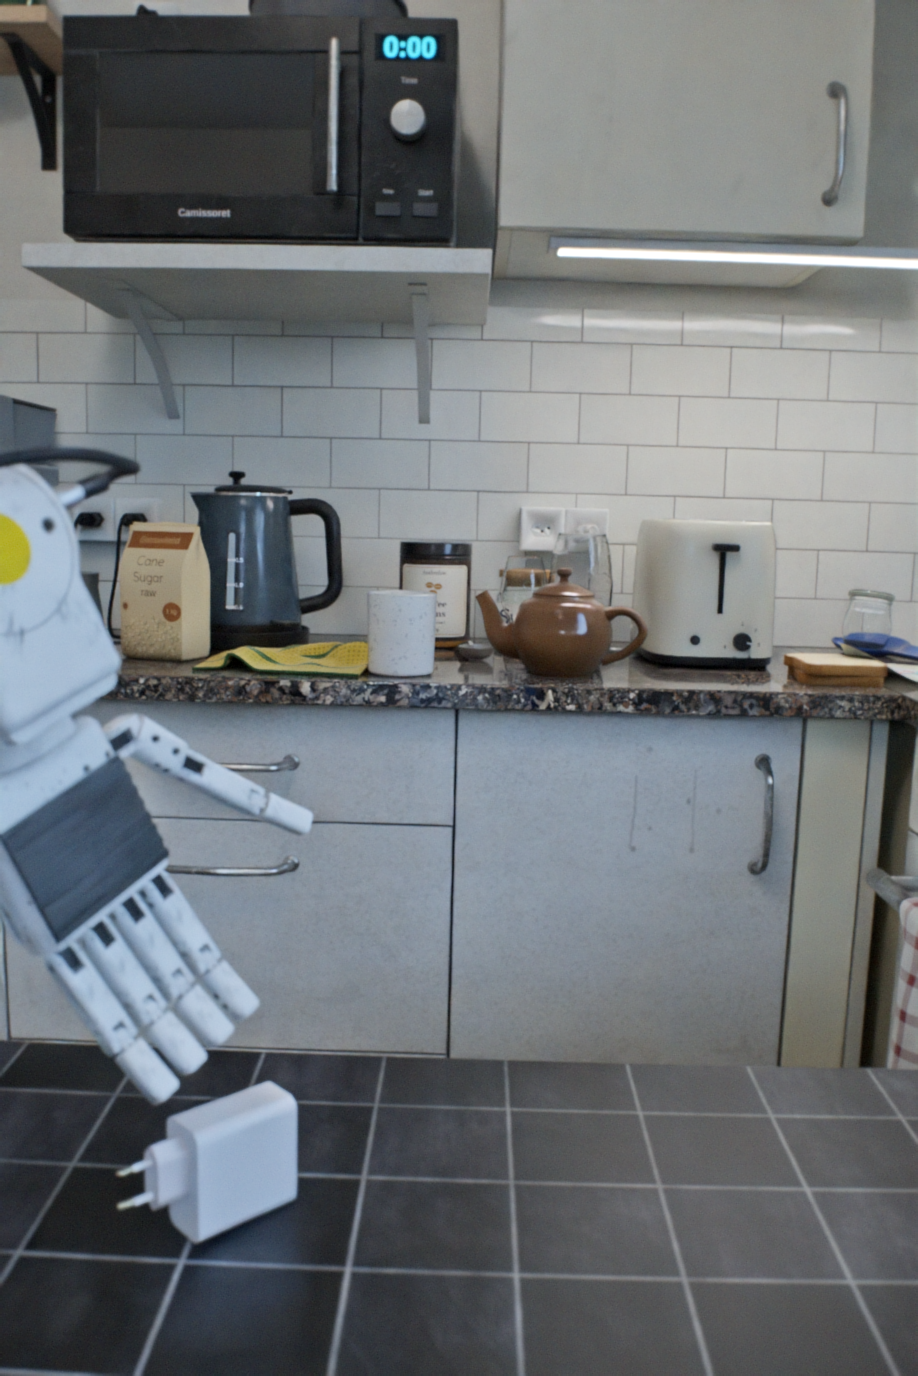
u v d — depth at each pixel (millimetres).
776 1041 1436
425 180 1376
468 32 1701
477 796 1396
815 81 1394
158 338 1764
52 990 1439
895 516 1788
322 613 1822
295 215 1384
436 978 1430
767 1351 527
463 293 1506
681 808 1395
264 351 1765
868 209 1730
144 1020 549
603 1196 651
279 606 1624
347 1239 606
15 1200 630
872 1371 514
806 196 1414
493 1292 567
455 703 1340
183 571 1440
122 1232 605
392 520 1800
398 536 1803
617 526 1797
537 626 1378
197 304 1628
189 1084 768
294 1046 1446
